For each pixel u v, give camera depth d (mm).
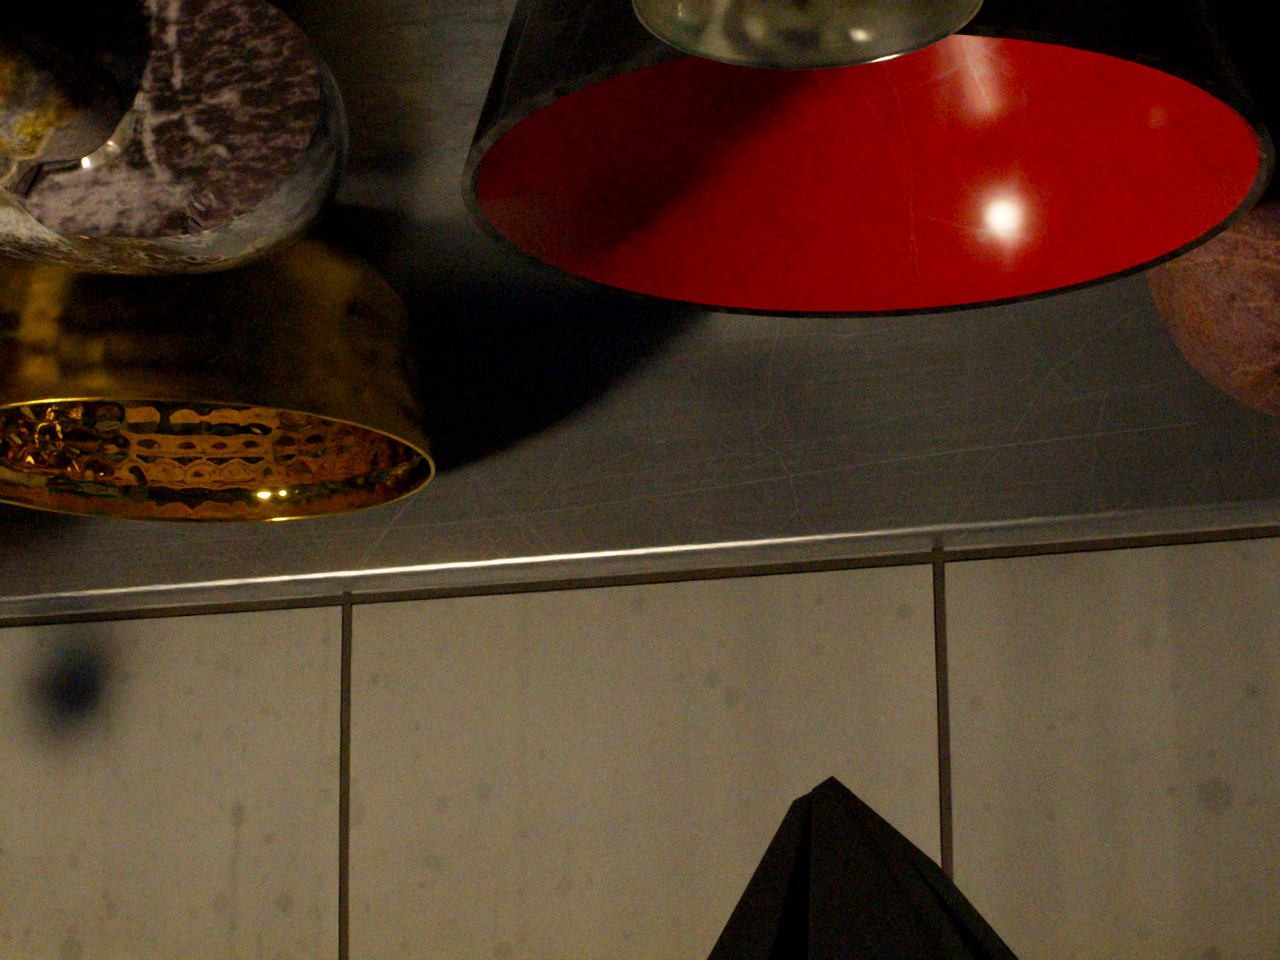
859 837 116
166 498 686
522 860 692
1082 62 412
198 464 688
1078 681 644
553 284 663
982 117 430
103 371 543
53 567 739
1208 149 384
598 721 693
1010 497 632
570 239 414
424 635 719
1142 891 625
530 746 699
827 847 117
